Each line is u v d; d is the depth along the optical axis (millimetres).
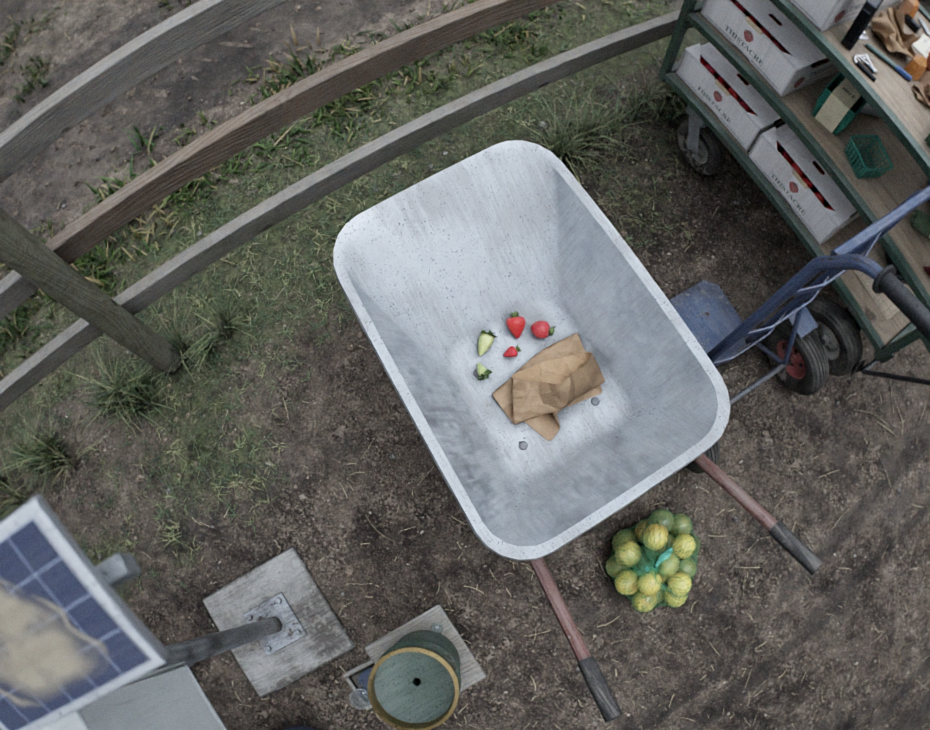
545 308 1638
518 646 1777
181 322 2014
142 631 466
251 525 1865
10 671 434
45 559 426
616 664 1759
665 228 2068
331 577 1828
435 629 1221
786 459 1888
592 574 1822
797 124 1455
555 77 1852
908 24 1228
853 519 1837
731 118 1732
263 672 1749
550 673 1757
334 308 2016
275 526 1865
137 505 1879
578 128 2162
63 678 448
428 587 1820
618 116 2057
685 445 1351
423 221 1460
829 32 1210
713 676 1740
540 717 1727
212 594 1805
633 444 1463
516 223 1538
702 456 1468
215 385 1965
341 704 1740
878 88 1173
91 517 1869
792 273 2032
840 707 1691
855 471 1873
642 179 2112
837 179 1426
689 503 1863
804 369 1814
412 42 1396
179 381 1968
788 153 1635
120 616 454
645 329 1452
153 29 978
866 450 1888
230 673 1759
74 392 1965
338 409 1943
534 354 1615
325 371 1971
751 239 2060
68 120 1003
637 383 1538
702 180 2113
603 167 2123
